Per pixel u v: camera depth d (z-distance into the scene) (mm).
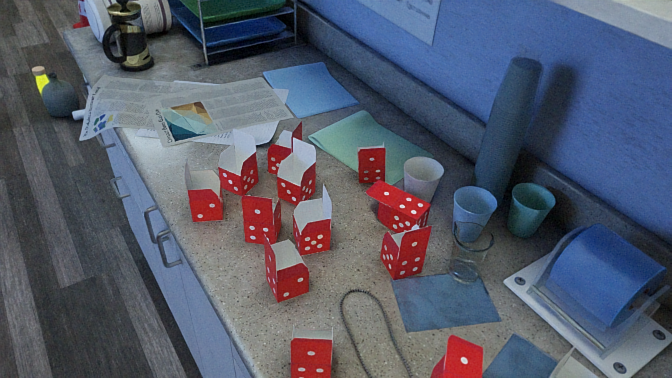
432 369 684
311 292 773
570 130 849
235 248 835
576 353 714
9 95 2852
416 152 1066
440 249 856
